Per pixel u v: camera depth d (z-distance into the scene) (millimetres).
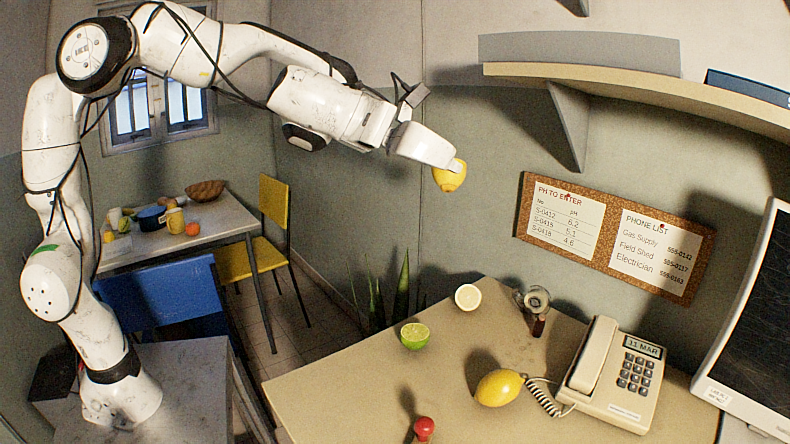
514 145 765
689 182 416
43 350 757
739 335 222
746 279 227
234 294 2010
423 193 1096
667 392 374
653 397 347
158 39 313
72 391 401
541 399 449
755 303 203
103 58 243
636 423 322
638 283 533
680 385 375
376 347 609
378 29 1067
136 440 365
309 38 1513
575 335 591
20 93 761
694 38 316
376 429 426
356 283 1671
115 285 647
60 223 327
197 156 1962
